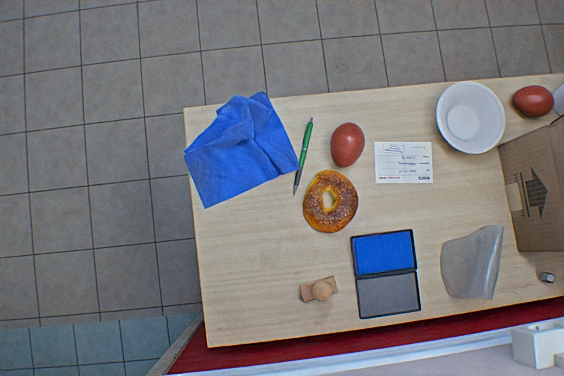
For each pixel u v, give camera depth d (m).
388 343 0.888
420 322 1.043
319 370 0.743
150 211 1.728
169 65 1.789
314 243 0.959
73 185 1.728
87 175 1.734
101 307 1.684
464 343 0.757
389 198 0.974
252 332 0.936
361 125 0.989
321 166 0.977
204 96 1.781
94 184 1.731
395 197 0.975
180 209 1.733
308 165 0.976
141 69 1.784
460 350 0.753
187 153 0.963
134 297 1.693
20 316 1.669
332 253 0.958
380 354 0.771
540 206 0.864
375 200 0.973
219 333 0.934
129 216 1.723
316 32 1.823
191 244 1.721
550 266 0.971
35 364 1.652
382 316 0.940
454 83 1.006
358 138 0.928
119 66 1.782
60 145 1.742
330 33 1.824
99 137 1.751
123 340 1.674
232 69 1.796
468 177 0.985
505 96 1.007
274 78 1.797
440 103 0.947
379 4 1.845
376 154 0.983
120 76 1.778
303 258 0.955
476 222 0.975
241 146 0.967
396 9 1.845
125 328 1.679
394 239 0.952
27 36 1.783
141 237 1.717
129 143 1.752
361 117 0.991
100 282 1.694
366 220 0.968
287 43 1.814
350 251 0.960
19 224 1.705
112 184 1.734
